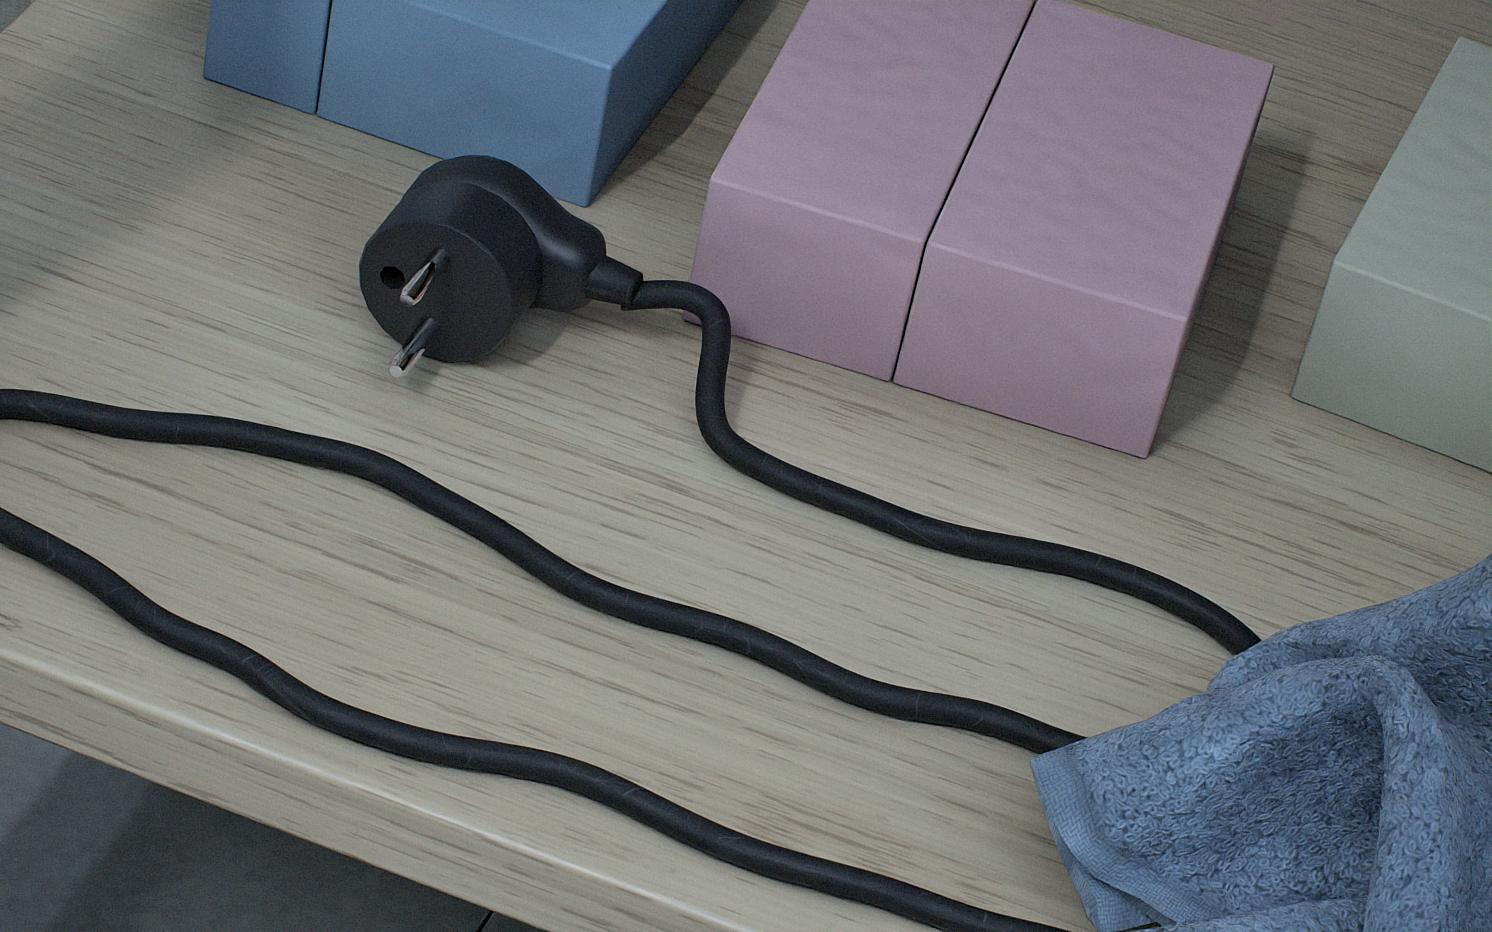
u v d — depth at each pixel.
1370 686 0.767
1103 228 0.914
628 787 0.791
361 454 0.860
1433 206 0.946
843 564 0.867
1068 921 0.790
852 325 0.916
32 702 0.805
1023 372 0.910
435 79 0.951
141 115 0.958
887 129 0.932
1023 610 0.865
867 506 0.875
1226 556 0.892
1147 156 0.942
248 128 0.961
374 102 0.961
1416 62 1.078
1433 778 0.751
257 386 0.882
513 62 0.941
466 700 0.812
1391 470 0.928
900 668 0.843
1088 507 0.898
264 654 0.813
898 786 0.814
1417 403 0.931
